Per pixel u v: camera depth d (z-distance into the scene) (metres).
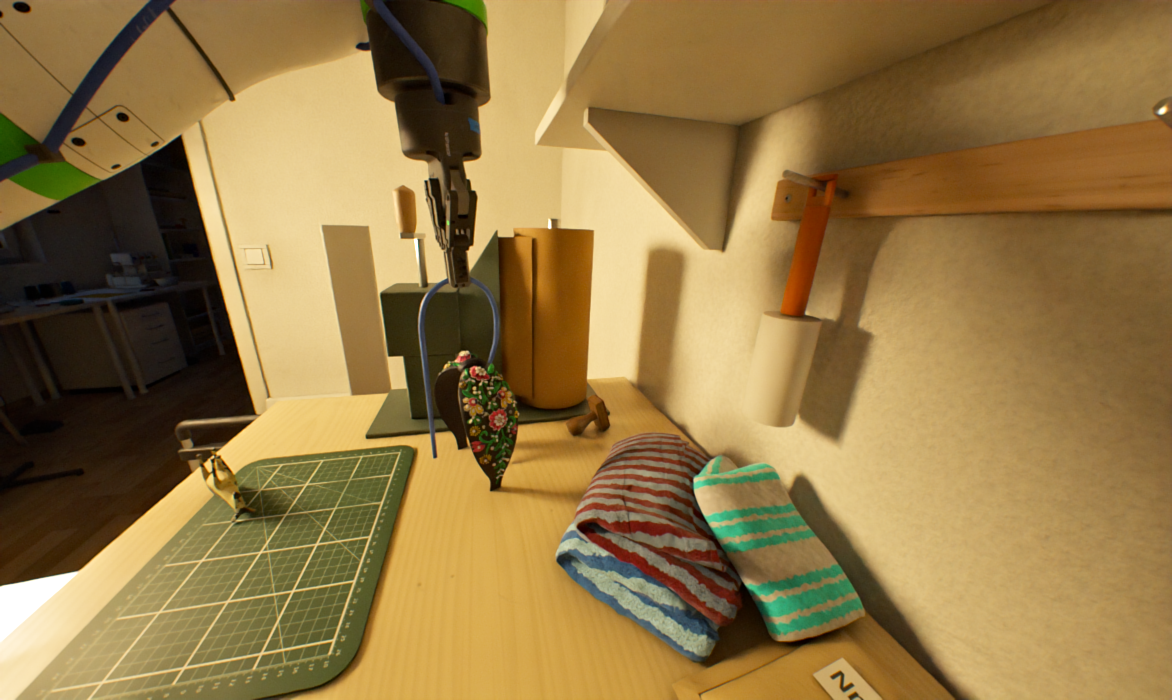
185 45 0.267
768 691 0.219
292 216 1.167
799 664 0.235
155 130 0.283
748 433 0.441
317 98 1.084
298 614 0.278
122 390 2.619
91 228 2.834
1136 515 0.169
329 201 1.179
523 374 0.597
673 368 0.610
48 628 0.260
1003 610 0.220
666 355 0.632
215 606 0.281
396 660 0.253
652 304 0.674
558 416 0.593
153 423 2.198
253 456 0.478
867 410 0.299
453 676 0.245
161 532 0.352
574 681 0.244
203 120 1.035
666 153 0.411
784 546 0.295
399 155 1.184
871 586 0.301
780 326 0.303
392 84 0.279
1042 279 0.198
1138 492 0.169
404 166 1.198
